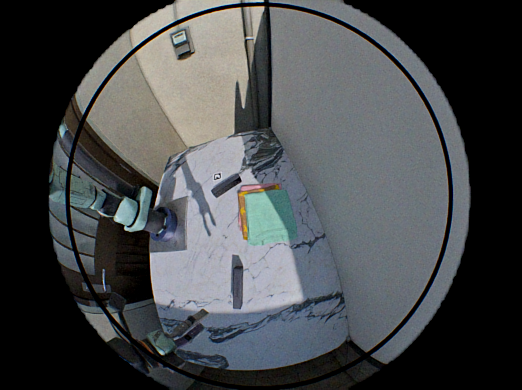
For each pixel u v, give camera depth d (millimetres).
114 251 245
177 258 353
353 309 180
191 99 763
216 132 1219
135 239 425
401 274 72
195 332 86
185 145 1231
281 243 371
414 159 58
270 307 266
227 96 855
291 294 283
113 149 292
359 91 101
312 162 359
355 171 190
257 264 342
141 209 254
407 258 70
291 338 193
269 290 297
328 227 343
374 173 143
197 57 416
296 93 287
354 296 194
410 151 62
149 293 344
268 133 681
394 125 73
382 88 57
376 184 143
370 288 143
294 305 262
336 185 267
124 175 400
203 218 432
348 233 244
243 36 332
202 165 580
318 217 403
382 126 95
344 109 156
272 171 521
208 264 345
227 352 160
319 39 76
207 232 403
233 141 662
